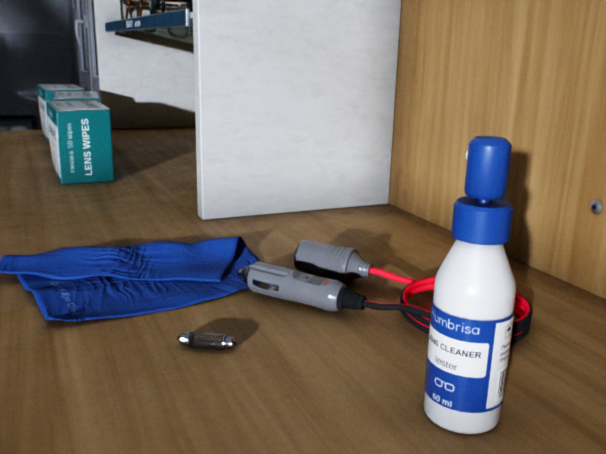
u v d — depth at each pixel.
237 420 0.278
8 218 0.578
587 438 0.272
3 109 4.711
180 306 0.394
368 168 0.650
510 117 0.493
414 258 0.500
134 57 1.165
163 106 1.210
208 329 0.365
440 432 0.273
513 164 0.494
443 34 0.560
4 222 0.565
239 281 0.437
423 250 0.520
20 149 0.939
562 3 0.436
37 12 4.632
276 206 0.618
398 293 0.427
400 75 0.629
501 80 0.498
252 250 0.508
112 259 0.449
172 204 0.645
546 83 0.456
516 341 0.361
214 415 0.281
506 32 0.488
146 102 1.195
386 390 0.306
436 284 0.268
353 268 0.430
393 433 0.272
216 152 0.578
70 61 4.812
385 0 0.607
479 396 0.265
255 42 0.565
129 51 1.158
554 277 0.466
